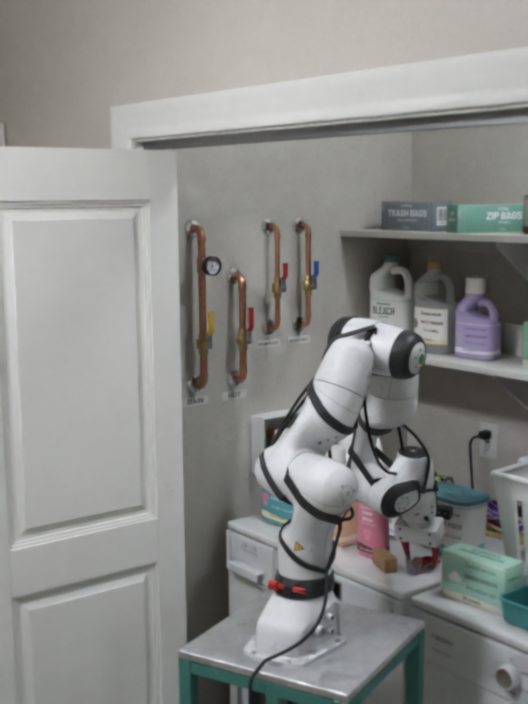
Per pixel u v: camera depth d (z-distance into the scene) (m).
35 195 2.388
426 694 2.316
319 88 2.052
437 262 3.007
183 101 2.428
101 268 2.518
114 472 2.613
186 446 2.898
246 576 2.770
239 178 2.899
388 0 1.902
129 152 2.521
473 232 2.829
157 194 2.583
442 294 3.282
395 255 3.147
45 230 2.417
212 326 2.796
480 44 1.746
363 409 2.297
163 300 2.632
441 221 3.005
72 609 2.590
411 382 2.203
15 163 2.349
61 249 2.447
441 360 2.892
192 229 2.798
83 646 2.623
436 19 1.816
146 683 2.755
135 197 2.546
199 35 2.378
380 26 1.925
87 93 2.815
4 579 2.464
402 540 2.452
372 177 3.224
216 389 2.940
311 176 3.066
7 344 2.404
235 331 2.957
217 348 2.924
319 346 3.171
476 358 2.896
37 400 2.459
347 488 1.941
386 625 2.140
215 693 3.078
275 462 2.043
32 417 2.457
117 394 2.589
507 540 2.340
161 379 2.659
